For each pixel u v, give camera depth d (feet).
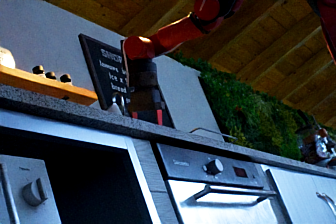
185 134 4.629
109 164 4.107
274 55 15.407
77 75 8.111
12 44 7.142
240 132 12.181
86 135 3.579
